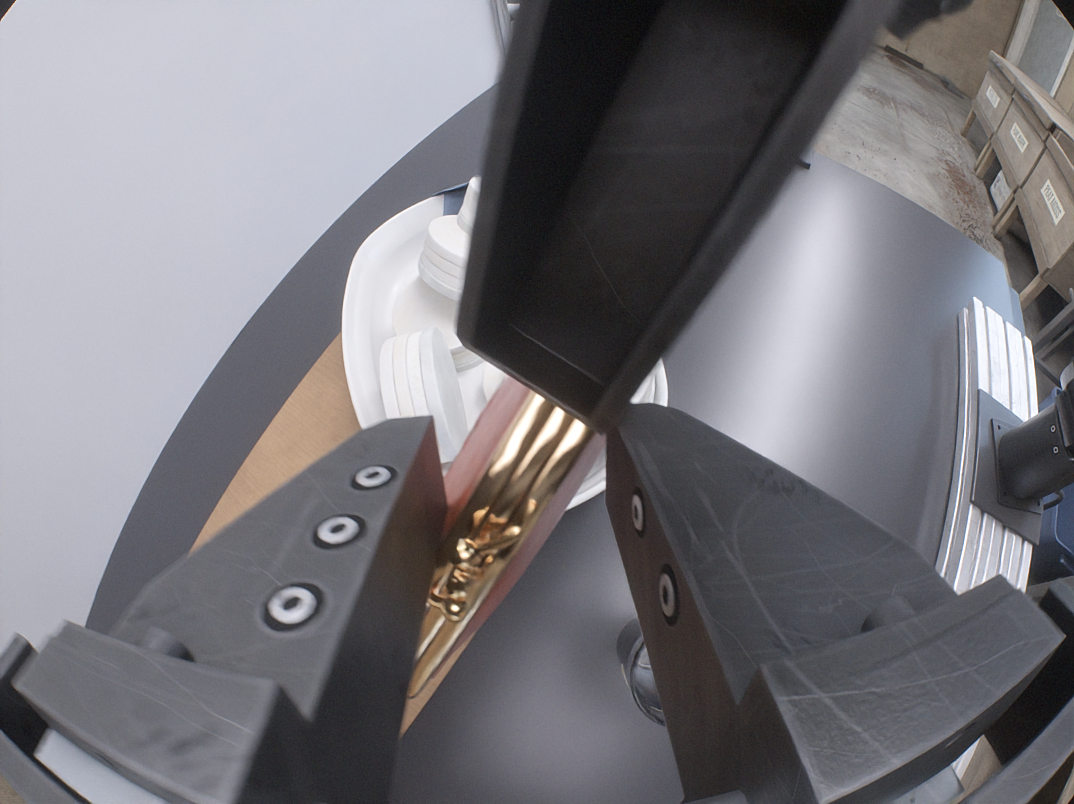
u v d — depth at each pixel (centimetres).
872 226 44.7
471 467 10.2
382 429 9.0
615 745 27.4
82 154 20.3
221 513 38.4
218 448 42.0
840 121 175.0
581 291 6.2
